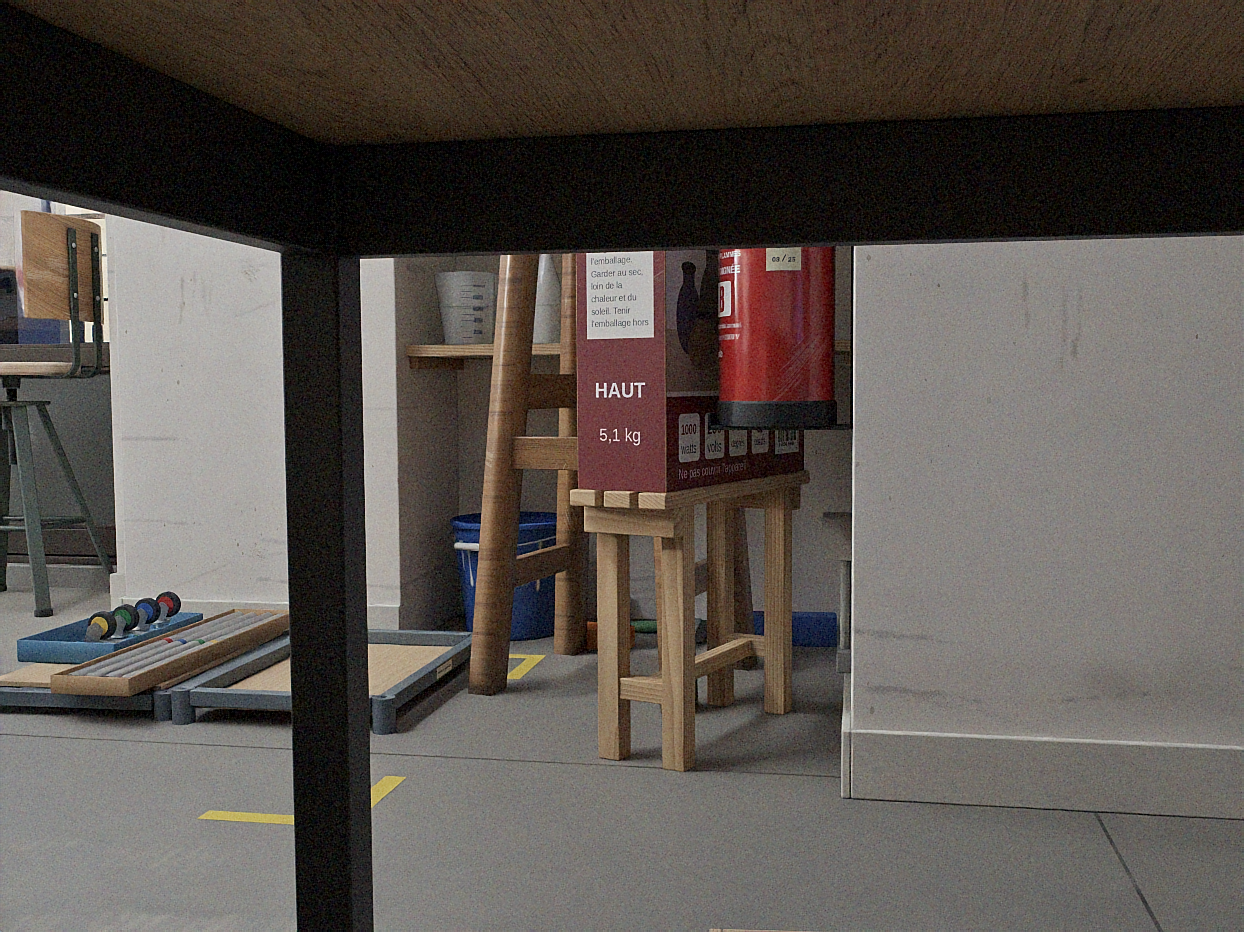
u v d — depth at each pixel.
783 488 1.996
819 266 1.610
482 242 0.783
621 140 0.762
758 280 1.602
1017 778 1.567
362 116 0.711
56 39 0.528
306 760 0.820
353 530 0.821
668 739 1.733
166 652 2.164
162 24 0.529
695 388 1.719
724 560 2.057
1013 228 0.724
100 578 3.339
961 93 0.665
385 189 0.792
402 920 1.253
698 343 1.723
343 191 0.798
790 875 1.361
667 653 1.725
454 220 0.785
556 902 1.294
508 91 0.653
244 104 0.679
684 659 1.715
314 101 0.673
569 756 1.802
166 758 1.806
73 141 0.539
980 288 1.548
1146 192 0.709
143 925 1.245
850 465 2.735
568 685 2.228
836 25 0.537
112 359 2.971
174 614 2.438
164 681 2.065
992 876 1.354
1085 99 0.681
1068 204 0.717
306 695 0.817
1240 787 1.519
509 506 2.163
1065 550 1.550
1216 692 1.528
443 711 2.056
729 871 1.373
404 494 2.563
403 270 2.551
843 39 0.559
